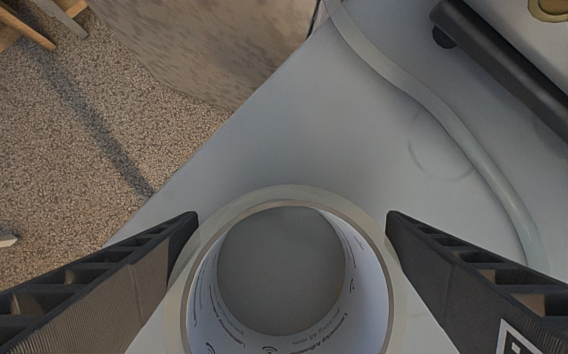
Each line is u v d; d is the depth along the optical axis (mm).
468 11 134
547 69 125
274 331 127
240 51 521
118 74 969
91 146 927
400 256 91
